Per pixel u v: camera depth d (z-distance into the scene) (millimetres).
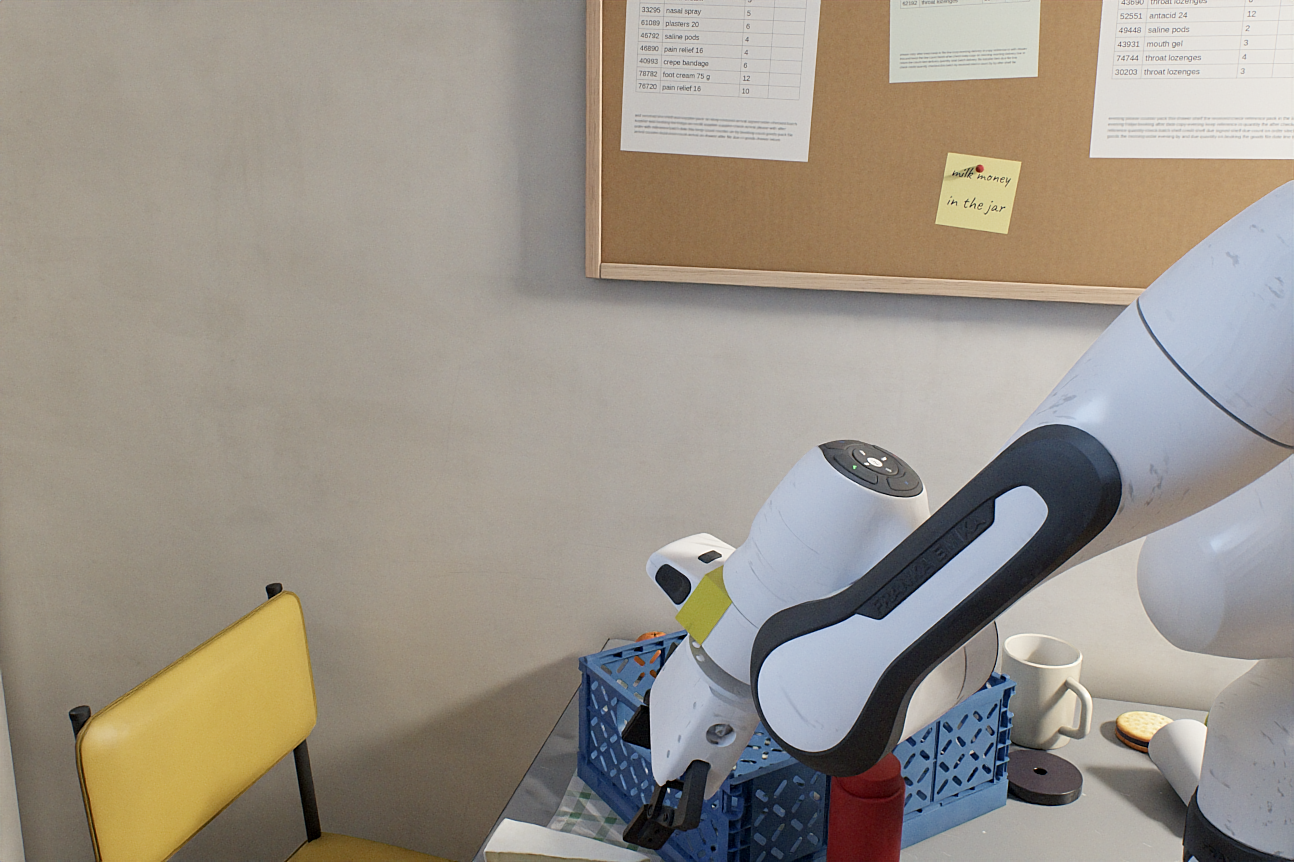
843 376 1348
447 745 1594
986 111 1235
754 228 1321
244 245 1493
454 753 1594
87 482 1636
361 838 1665
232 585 1618
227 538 1602
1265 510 780
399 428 1500
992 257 1268
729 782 946
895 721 654
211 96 1456
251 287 1504
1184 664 1331
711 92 1298
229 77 1444
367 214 1443
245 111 1450
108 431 1608
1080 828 1111
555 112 1357
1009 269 1266
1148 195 1217
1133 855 1073
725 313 1364
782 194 1305
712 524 1428
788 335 1353
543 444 1457
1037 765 1190
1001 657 1380
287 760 1664
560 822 1107
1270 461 594
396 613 1565
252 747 1348
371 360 1487
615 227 1359
